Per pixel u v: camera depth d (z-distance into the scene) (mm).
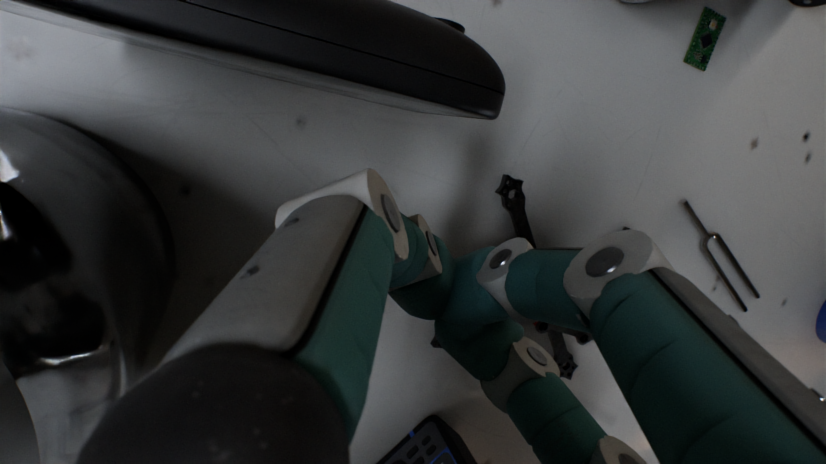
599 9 249
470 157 248
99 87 188
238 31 85
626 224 294
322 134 221
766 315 363
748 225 330
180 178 207
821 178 340
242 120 208
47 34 179
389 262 65
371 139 229
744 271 341
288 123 215
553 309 91
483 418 299
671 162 292
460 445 262
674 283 68
